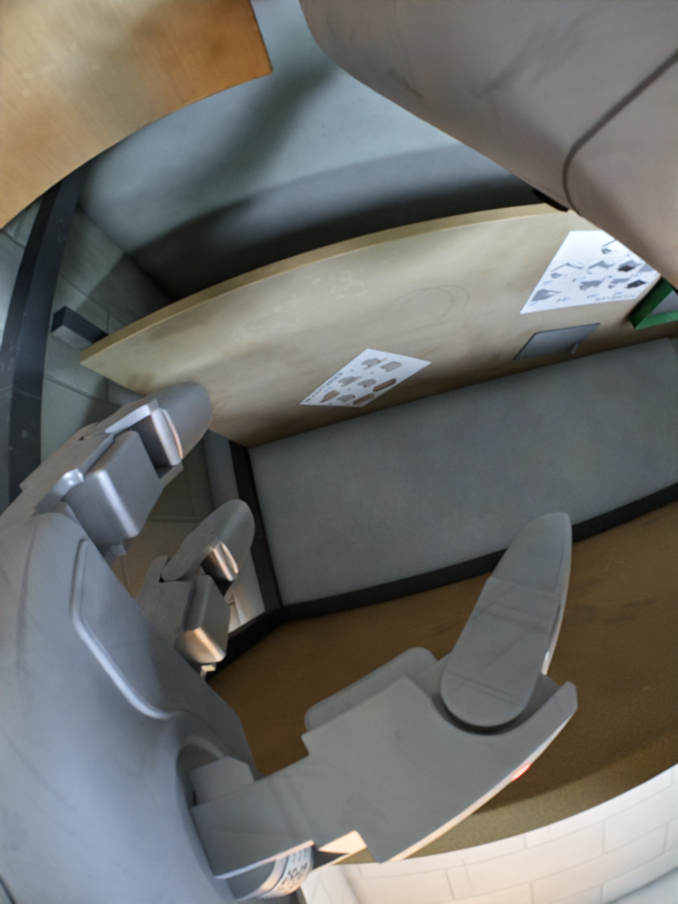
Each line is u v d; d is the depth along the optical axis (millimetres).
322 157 590
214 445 879
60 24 58
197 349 413
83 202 486
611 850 559
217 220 673
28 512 54
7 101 80
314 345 487
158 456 111
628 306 566
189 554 124
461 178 705
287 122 491
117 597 53
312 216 744
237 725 80
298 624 720
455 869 627
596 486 753
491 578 63
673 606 255
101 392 531
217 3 87
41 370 288
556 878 563
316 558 801
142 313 704
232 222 693
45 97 94
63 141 127
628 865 522
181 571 117
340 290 384
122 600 55
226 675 450
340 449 839
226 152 517
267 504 836
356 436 840
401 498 803
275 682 396
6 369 254
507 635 52
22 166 125
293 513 825
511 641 51
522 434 796
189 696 61
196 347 408
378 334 502
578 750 144
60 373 436
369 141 572
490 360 702
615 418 773
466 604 549
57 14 51
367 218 790
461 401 826
